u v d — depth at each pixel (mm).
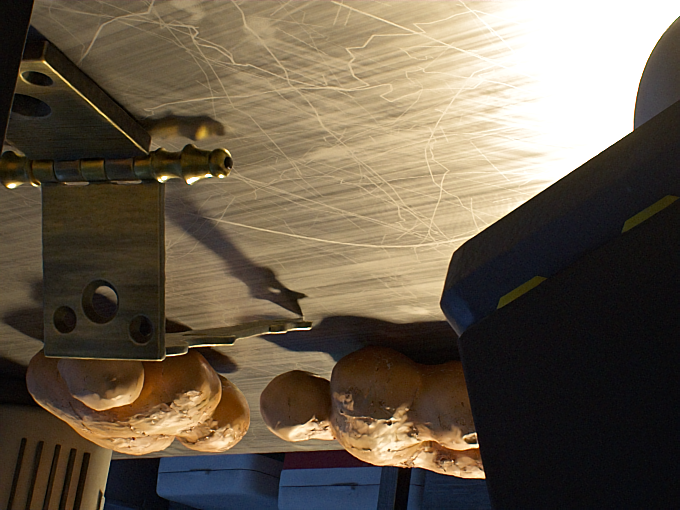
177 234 467
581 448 69
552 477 70
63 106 365
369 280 485
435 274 469
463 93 341
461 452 572
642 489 66
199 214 446
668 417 65
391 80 340
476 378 75
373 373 543
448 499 2340
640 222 70
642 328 68
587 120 346
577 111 342
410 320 522
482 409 75
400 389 539
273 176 407
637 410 67
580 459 69
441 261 456
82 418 592
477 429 75
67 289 405
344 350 573
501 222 78
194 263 493
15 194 451
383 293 496
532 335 73
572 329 71
